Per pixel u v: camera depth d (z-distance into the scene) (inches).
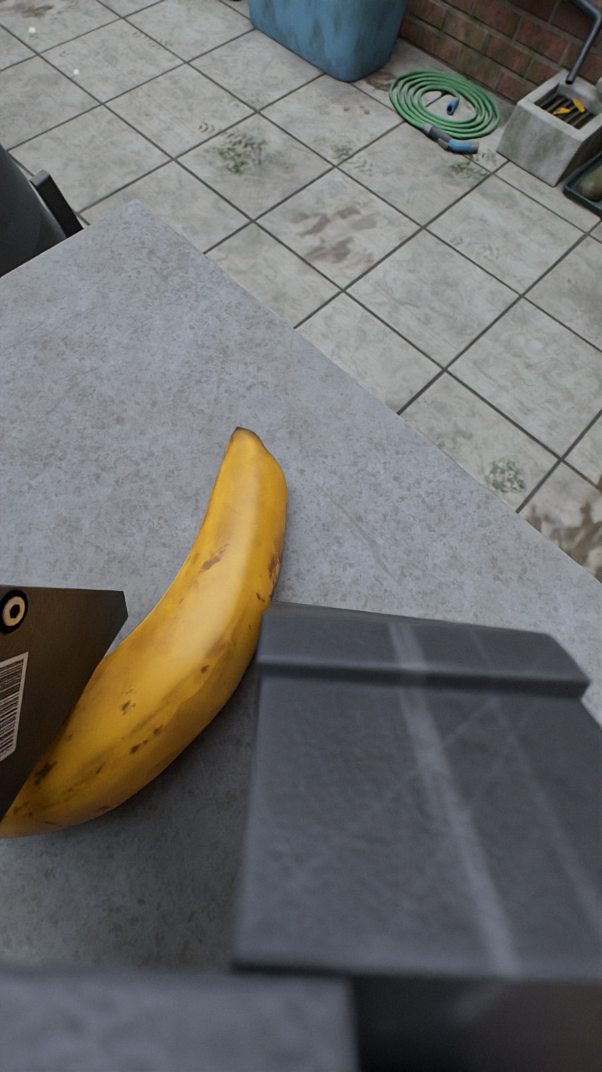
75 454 5.86
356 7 56.58
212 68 65.03
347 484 5.89
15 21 66.74
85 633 3.76
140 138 58.83
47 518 5.54
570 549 41.36
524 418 46.22
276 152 59.14
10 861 4.32
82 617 3.68
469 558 5.62
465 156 60.82
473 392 47.18
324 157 59.34
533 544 5.72
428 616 5.34
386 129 61.95
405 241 54.56
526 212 57.35
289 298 50.39
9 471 5.73
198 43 66.99
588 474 44.28
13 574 5.28
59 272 6.93
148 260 7.10
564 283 53.28
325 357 6.60
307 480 5.89
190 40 67.17
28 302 6.70
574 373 48.59
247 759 4.72
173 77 63.79
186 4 70.67
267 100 62.90
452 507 5.85
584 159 60.39
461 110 64.29
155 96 62.06
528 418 46.24
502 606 5.42
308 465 5.96
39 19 67.20
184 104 61.74
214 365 6.46
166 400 6.21
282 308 49.83
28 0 68.86
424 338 49.31
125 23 67.95
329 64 64.30
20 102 60.24
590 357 49.48
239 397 6.29
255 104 62.45
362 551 5.58
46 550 5.39
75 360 6.37
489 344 49.43
